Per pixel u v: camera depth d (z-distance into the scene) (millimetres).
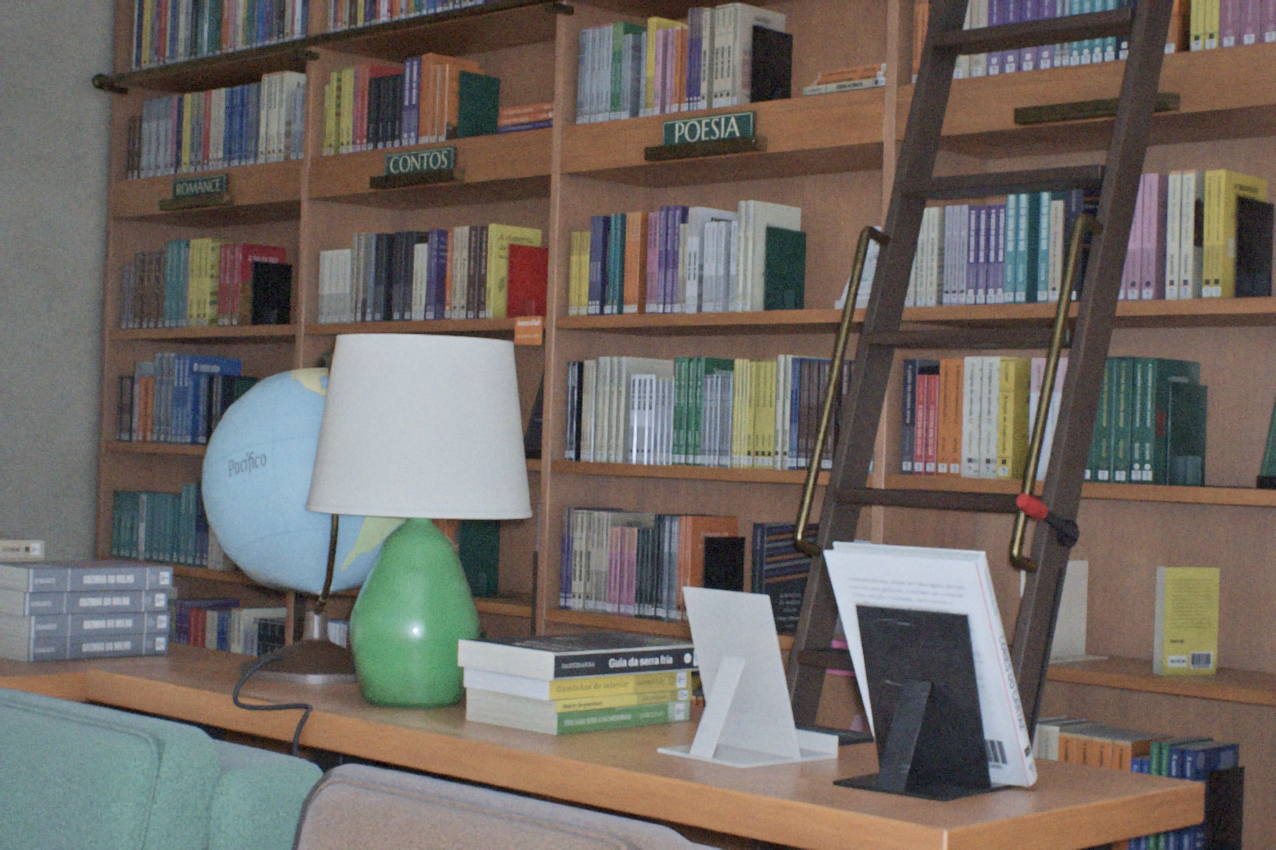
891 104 3765
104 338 5617
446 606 2367
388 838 1784
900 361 3781
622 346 4517
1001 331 3145
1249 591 3552
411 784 1823
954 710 1902
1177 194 3386
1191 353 3645
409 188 4724
